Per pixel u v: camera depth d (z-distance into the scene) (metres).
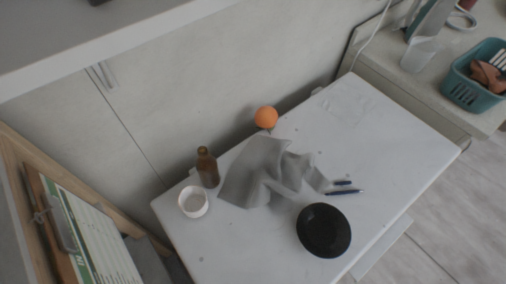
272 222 0.751
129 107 0.624
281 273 0.679
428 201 1.657
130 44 0.201
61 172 0.556
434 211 1.622
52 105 0.504
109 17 0.197
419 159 0.864
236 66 0.769
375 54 1.077
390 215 0.762
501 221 1.589
